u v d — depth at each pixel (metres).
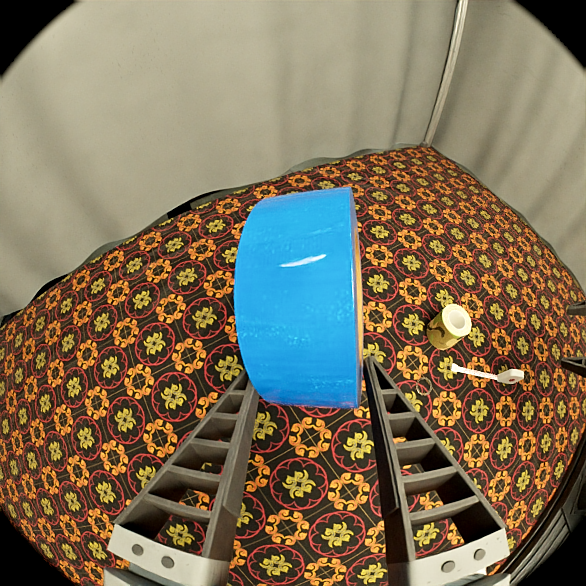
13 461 0.170
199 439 0.086
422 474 0.066
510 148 0.468
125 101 0.262
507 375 0.279
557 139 0.317
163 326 0.343
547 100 0.272
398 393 0.104
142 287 0.378
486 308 0.370
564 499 0.131
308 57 0.358
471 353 0.327
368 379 0.120
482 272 0.414
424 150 0.687
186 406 0.285
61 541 0.120
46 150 0.221
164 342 0.330
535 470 0.207
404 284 0.392
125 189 0.371
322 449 0.264
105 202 0.357
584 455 0.164
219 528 0.055
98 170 0.307
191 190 0.486
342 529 0.206
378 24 0.319
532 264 0.438
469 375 0.308
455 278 0.403
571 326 0.346
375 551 0.185
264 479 0.242
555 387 0.279
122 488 0.211
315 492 0.235
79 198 0.326
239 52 0.282
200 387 0.300
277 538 0.200
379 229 0.459
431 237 0.455
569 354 0.311
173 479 0.074
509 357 0.320
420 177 0.580
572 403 0.254
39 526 0.117
